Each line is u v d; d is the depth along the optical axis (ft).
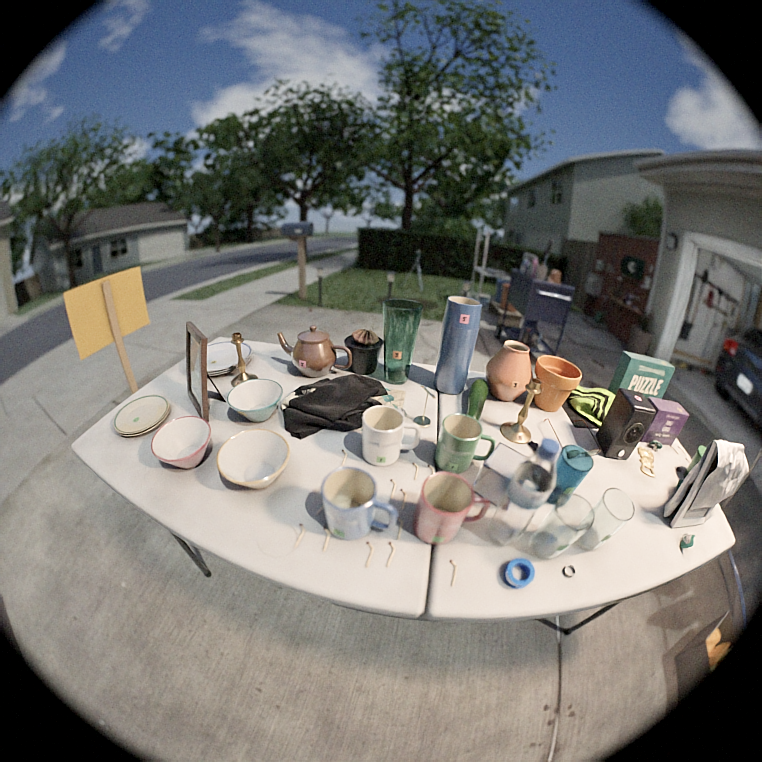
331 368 2.699
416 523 1.244
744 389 4.152
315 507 1.401
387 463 1.697
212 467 1.554
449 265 23.544
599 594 0.779
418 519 1.217
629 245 11.340
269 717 1.064
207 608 2.165
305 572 1.052
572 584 0.888
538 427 2.078
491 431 2.042
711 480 0.752
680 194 5.868
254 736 0.755
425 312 13.081
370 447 1.649
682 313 7.710
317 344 2.495
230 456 1.497
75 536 2.155
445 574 1.065
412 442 1.923
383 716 1.244
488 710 1.147
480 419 2.178
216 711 0.924
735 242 3.142
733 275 6.116
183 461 1.355
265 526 1.251
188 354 2.065
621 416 1.585
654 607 1.481
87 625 1.048
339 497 1.390
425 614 0.936
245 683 1.409
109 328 2.889
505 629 2.124
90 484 3.167
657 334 9.339
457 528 1.166
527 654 1.729
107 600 1.600
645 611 1.520
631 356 1.970
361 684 1.630
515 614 0.832
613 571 0.867
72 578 1.518
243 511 1.311
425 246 23.286
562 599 0.830
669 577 0.643
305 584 0.999
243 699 1.202
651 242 9.203
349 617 2.416
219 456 1.409
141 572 2.251
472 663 1.787
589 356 9.931
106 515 2.794
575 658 1.427
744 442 3.597
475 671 1.682
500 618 0.844
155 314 12.262
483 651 1.909
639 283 10.785
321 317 11.892
